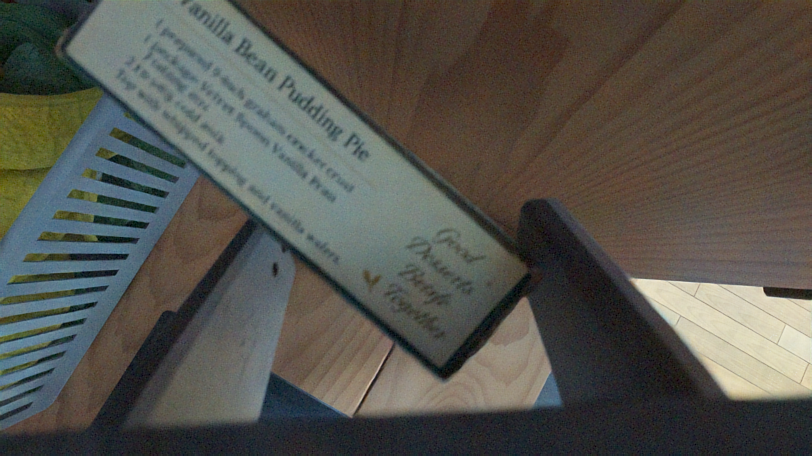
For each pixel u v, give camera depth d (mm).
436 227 76
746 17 76
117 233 255
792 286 163
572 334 65
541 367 309
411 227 76
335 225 76
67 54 73
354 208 76
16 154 204
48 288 224
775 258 151
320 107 73
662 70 98
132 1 72
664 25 87
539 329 83
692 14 81
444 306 78
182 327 59
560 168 179
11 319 233
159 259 309
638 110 116
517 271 78
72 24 271
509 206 276
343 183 75
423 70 164
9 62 241
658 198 156
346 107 73
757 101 92
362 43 171
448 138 219
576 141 150
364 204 76
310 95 73
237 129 74
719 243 163
